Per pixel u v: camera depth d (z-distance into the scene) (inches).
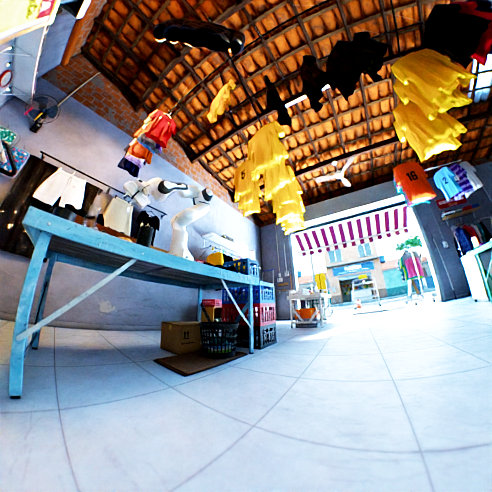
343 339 56.05
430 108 33.68
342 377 25.44
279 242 205.96
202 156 137.08
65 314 50.00
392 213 167.57
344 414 14.71
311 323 108.71
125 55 69.57
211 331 52.86
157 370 30.19
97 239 22.51
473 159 95.32
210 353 42.06
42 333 33.13
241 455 10.12
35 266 14.86
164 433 12.10
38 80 42.51
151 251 30.47
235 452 10.50
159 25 21.32
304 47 69.23
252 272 58.91
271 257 205.36
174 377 27.92
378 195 138.82
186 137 132.43
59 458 4.69
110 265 43.51
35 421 6.71
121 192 81.64
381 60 35.83
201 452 10.19
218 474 7.80
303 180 163.74
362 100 90.67
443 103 30.70
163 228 106.34
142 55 73.01
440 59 25.47
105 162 78.36
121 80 83.81
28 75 29.81
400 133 57.21
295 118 111.32
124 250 26.05
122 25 53.69
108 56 67.87
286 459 9.35
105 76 77.80
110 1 40.47
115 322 67.42
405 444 7.38
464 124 76.40
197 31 33.25
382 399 15.53
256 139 71.61
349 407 15.90
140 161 74.46
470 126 76.09
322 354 41.96
